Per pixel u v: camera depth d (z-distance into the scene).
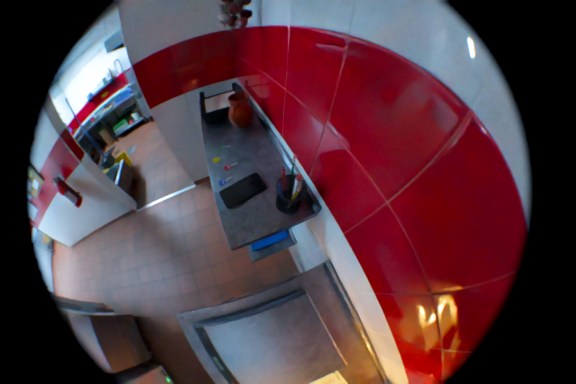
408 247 0.189
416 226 0.169
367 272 0.322
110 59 0.879
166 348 0.687
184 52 0.576
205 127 0.683
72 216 0.663
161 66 0.564
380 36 0.097
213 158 0.580
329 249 0.510
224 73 0.851
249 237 0.436
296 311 0.385
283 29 0.249
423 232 0.157
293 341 0.329
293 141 0.489
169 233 1.377
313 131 0.360
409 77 0.103
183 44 0.523
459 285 0.079
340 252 0.438
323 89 0.260
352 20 0.110
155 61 0.508
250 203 0.490
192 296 1.087
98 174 0.813
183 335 0.841
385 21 0.073
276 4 0.196
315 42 0.202
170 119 0.929
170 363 0.574
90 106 1.246
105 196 0.979
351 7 0.090
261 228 0.451
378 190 0.234
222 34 0.586
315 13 0.148
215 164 0.565
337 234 0.425
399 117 0.147
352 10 0.094
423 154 0.133
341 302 0.473
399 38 0.077
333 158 0.329
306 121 0.370
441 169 0.113
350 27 0.123
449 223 0.111
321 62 0.223
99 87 1.083
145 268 1.135
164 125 0.936
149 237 1.321
